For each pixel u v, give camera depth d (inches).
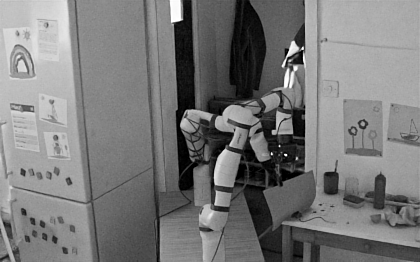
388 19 122.16
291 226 123.06
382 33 123.48
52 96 132.98
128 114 146.46
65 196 138.74
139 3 145.44
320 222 120.36
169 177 159.40
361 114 129.84
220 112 209.98
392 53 123.53
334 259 141.39
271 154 113.53
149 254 160.03
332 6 127.01
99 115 137.27
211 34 215.49
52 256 146.24
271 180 210.91
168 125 156.55
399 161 128.41
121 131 144.79
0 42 136.75
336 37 128.31
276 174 118.63
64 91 130.99
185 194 145.64
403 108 125.22
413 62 121.92
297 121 197.18
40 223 144.71
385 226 117.16
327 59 130.46
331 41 129.04
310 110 134.46
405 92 124.24
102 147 139.31
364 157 131.94
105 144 140.13
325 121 134.17
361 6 124.12
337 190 133.24
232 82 210.01
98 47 134.48
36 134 138.19
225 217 105.19
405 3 119.70
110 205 143.89
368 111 128.95
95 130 136.60
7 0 132.65
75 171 135.26
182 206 138.89
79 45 129.30
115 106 141.88
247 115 103.21
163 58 151.54
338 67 129.75
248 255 116.83
